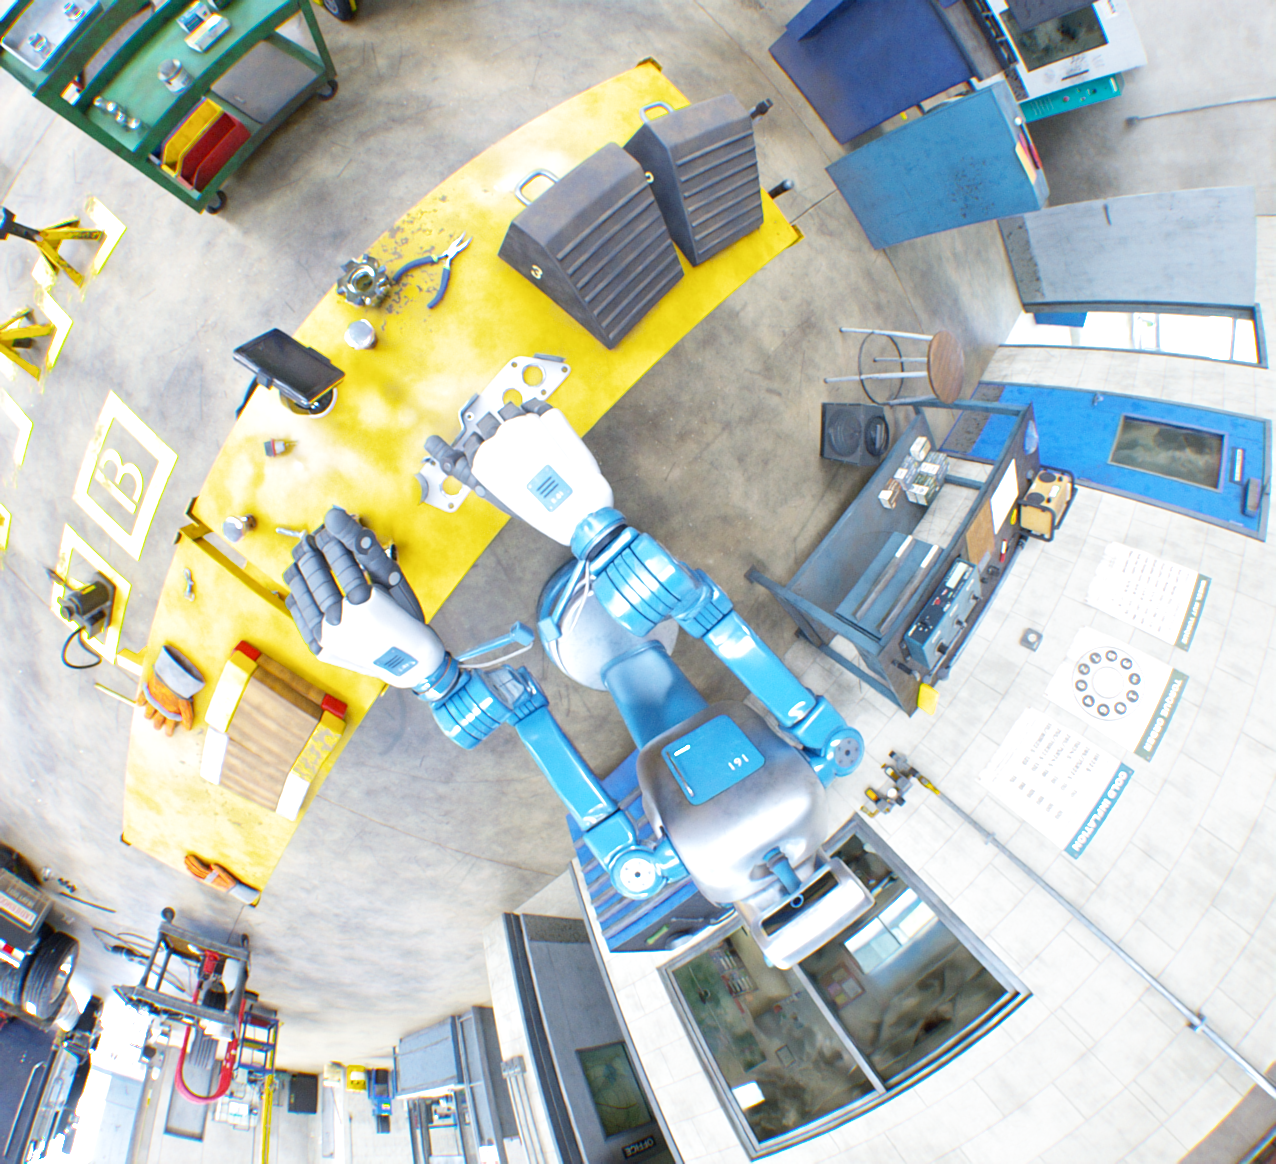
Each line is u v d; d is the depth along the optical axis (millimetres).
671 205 481
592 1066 1698
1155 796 615
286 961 1945
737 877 628
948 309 1979
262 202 718
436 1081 2418
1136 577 1012
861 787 1583
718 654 792
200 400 901
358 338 419
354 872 1862
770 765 738
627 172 378
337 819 1698
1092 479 1353
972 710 1401
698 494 1807
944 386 1345
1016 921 767
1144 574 982
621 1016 1431
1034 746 1101
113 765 1015
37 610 664
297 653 574
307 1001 2268
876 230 1514
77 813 888
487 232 464
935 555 1317
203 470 991
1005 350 2234
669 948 1411
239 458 438
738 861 624
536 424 378
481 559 1564
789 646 2390
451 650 1644
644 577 371
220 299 801
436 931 2338
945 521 2036
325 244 903
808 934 465
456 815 1968
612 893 1483
